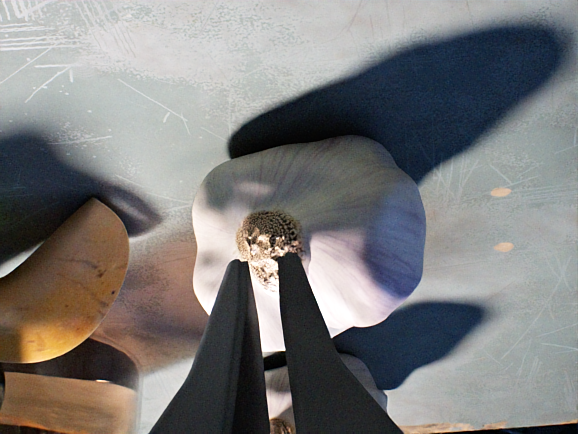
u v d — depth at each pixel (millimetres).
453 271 381
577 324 416
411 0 267
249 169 302
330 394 140
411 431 512
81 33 277
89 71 290
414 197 286
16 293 335
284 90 297
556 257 373
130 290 394
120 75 292
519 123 308
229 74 291
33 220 354
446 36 278
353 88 296
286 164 297
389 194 280
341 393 140
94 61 287
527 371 453
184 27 276
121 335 426
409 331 421
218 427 138
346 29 276
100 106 303
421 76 291
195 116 307
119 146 319
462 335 424
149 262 377
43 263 337
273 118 307
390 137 315
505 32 276
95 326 354
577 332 422
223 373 147
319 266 285
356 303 284
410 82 294
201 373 148
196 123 310
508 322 414
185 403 143
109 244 343
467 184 335
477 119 307
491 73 290
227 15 272
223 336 154
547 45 280
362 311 285
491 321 414
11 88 296
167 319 413
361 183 283
